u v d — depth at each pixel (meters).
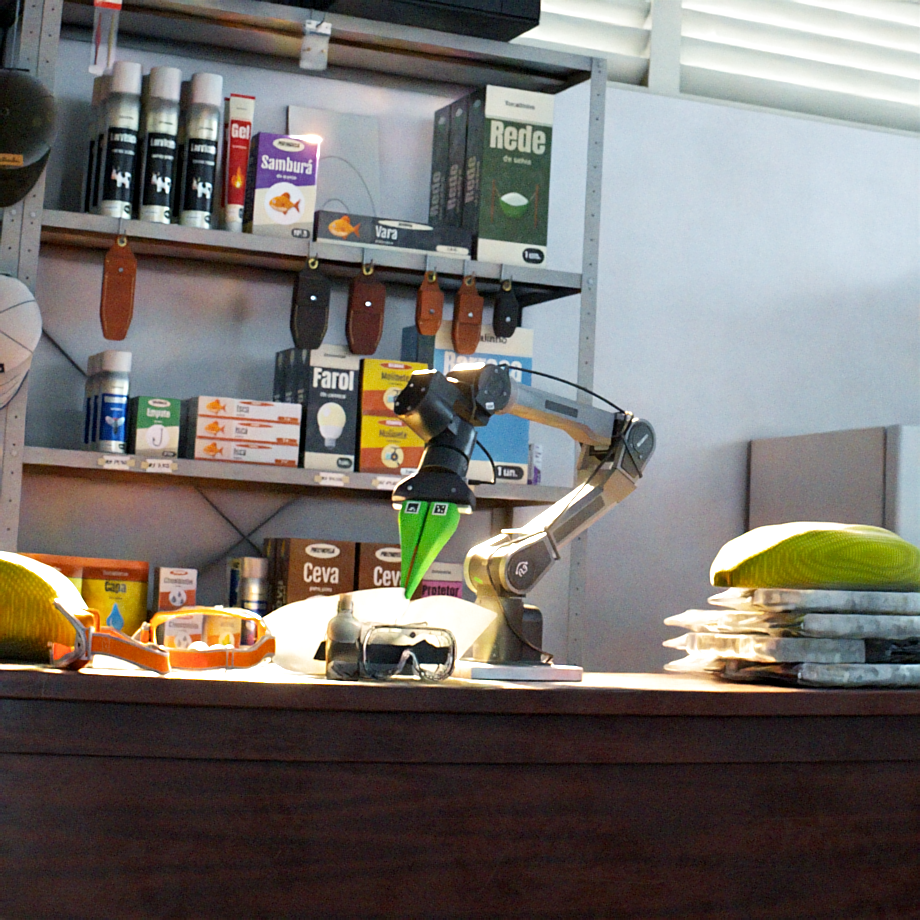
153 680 2.238
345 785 2.360
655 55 4.897
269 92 4.390
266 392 4.295
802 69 5.120
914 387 5.107
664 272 4.806
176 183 3.958
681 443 4.765
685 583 4.719
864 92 5.229
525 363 4.181
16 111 3.613
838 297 5.033
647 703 2.535
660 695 2.545
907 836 2.728
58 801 2.193
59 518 4.040
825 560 2.861
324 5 4.043
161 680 2.243
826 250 5.035
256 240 3.922
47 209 3.728
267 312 4.321
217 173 4.308
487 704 2.431
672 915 2.542
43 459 3.660
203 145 3.909
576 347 4.667
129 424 3.822
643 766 2.552
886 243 5.125
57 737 2.196
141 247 4.113
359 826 2.361
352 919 2.339
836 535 2.893
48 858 2.177
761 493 4.764
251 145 4.008
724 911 2.578
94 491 4.084
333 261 4.177
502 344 4.161
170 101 3.892
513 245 4.203
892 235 5.137
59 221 3.736
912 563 2.959
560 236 4.686
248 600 3.895
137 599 3.800
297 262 4.149
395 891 2.370
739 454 4.836
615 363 4.710
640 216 4.795
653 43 4.899
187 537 4.166
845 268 5.055
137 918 2.215
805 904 2.637
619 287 4.742
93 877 2.198
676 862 2.555
